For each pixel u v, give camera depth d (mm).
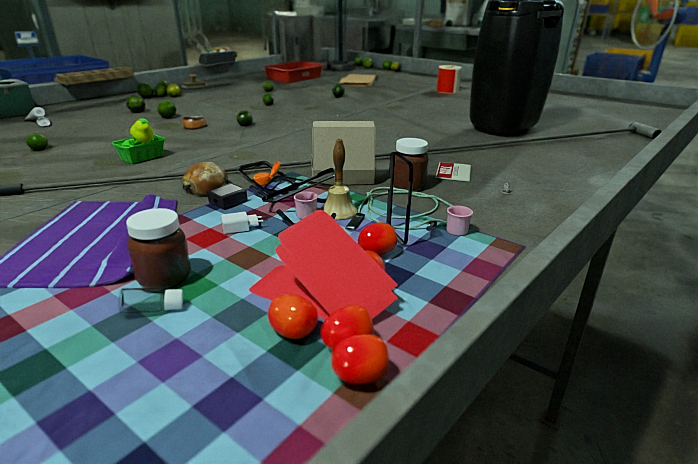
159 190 1099
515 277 671
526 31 1352
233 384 576
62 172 1187
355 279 706
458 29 3441
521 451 1315
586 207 885
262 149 1377
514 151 1395
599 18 11516
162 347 632
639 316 1856
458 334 560
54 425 524
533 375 1566
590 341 1721
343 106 1865
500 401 1467
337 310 620
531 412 1433
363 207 1031
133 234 701
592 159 1338
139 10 5174
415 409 475
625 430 1386
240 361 611
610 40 10495
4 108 1591
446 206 1046
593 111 1835
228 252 853
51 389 568
